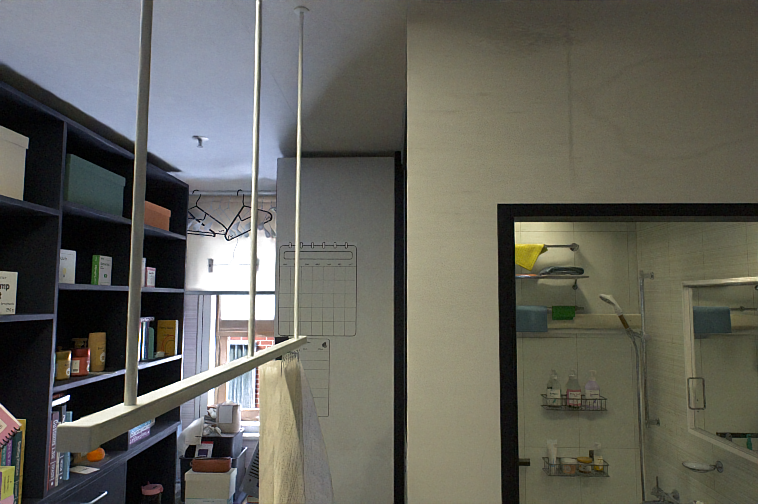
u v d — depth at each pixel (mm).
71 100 1842
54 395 1903
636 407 2990
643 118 1128
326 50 1462
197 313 3423
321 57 1504
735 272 2182
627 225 3077
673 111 1127
